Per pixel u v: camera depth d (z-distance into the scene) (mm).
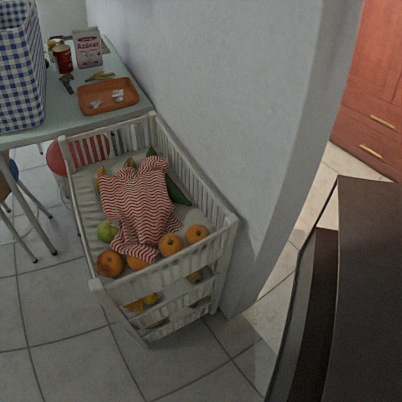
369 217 533
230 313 585
